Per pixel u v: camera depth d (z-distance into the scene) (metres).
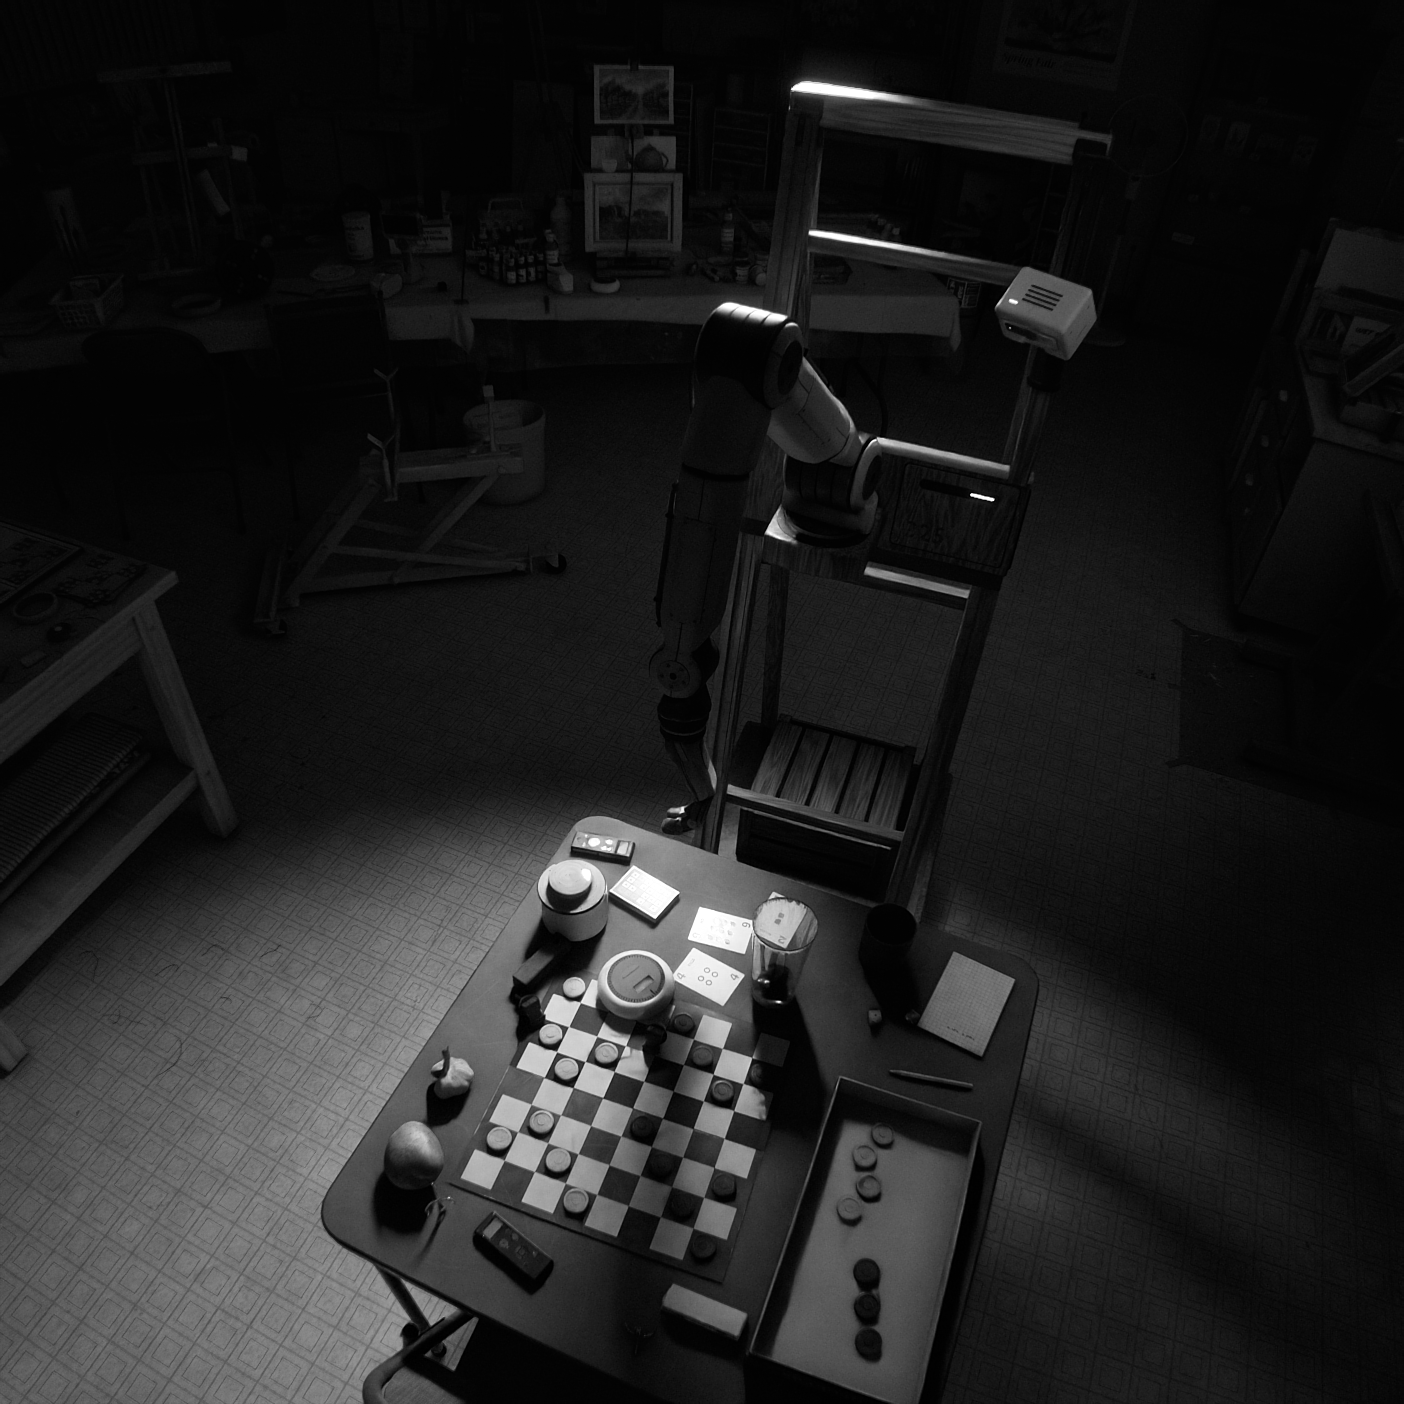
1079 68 5.028
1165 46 4.810
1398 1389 1.644
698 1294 1.104
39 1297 1.655
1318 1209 1.901
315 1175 1.884
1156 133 4.643
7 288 4.826
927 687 3.074
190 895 2.362
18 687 1.711
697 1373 1.055
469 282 3.515
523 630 3.184
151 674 2.111
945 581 3.503
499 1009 1.392
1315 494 2.963
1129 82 4.988
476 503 3.740
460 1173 1.212
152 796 2.235
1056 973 2.328
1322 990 2.305
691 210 4.327
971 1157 1.226
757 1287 1.131
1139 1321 1.742
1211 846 2.644
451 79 6.474
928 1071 1.352
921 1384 1.017
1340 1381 1.656
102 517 3.605
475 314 3.371
